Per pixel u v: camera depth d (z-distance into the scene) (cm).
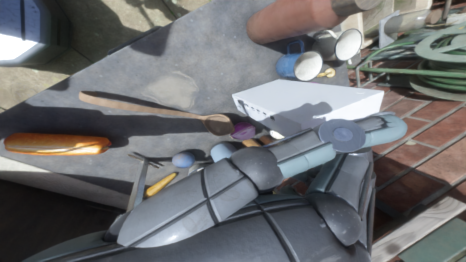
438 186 37.5
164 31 31.5
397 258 31.7
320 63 40.0
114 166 42.9
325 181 6.5
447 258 20.5
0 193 33.5
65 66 91.0
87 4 81.5
